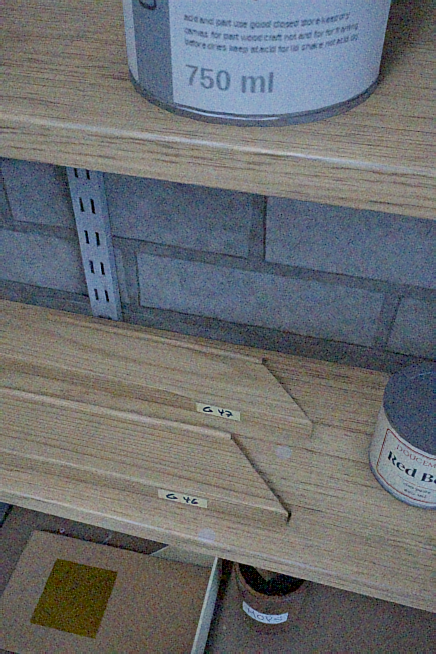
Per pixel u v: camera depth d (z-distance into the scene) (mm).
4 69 288
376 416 528
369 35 245
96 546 818
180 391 521
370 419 526
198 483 460
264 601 688
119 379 531
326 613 782
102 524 474
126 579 787
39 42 311
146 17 241
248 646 754
